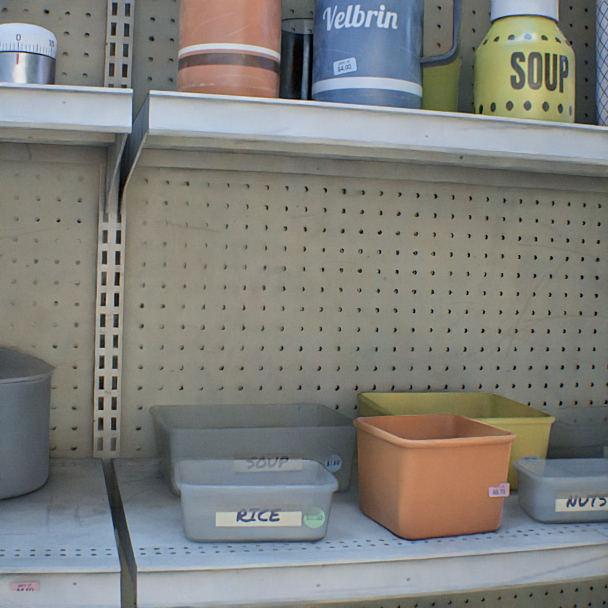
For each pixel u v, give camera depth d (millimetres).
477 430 888
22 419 894
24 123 676
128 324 1108
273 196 1144
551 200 1228
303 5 1147
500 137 768
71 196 1090
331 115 737
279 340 1149
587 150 785
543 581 778
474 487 813
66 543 759
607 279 1250
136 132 835
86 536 782
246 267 1141
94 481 976
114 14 1132
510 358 1219
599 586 1261
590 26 1237
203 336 1129
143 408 1114
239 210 1135
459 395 1154
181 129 702
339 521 858
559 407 1238
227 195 1131
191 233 1123
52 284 1088
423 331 1191
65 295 1091
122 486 961
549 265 1229
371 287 1174
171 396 1122
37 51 735
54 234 1087
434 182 1190
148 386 1115
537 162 980
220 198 1130
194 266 1124
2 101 680
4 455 877
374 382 1178
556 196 1230
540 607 1241
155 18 1107
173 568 715
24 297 1081
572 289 1238
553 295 1232
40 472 927
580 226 1239
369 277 1173
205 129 709
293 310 1153
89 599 699
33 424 909
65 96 691
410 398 1144
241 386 1220
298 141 723
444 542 796
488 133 766
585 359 1245
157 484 976
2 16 1067
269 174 1142
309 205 1154
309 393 1159
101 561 719
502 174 1195
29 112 683
